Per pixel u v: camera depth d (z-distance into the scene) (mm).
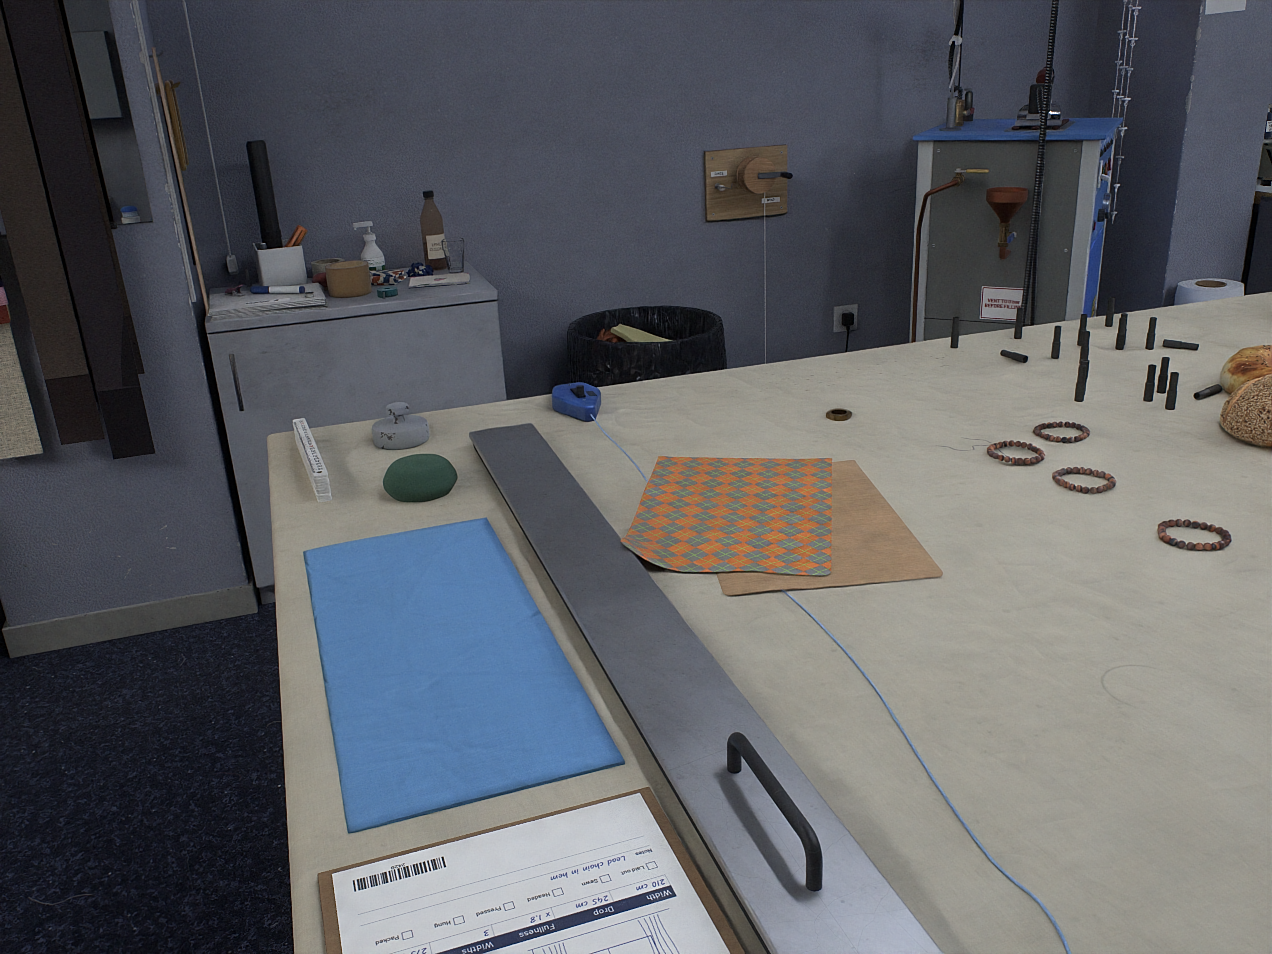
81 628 2680
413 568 1119
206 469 2657
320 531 1221
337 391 2662
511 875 698
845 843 686
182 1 2657
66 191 2298
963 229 2959
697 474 1320
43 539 2592
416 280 2811
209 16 2686
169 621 2743
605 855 711
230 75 2743
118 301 2402
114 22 2287
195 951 1756
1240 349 1701
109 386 2456
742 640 963
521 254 3126
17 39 2179
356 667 946
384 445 1455
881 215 3441
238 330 2547
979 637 948
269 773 2181
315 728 868
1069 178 2798
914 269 3053
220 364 2556
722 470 1328
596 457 1396
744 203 3268
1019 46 3394
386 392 2701
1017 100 3454
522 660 941
